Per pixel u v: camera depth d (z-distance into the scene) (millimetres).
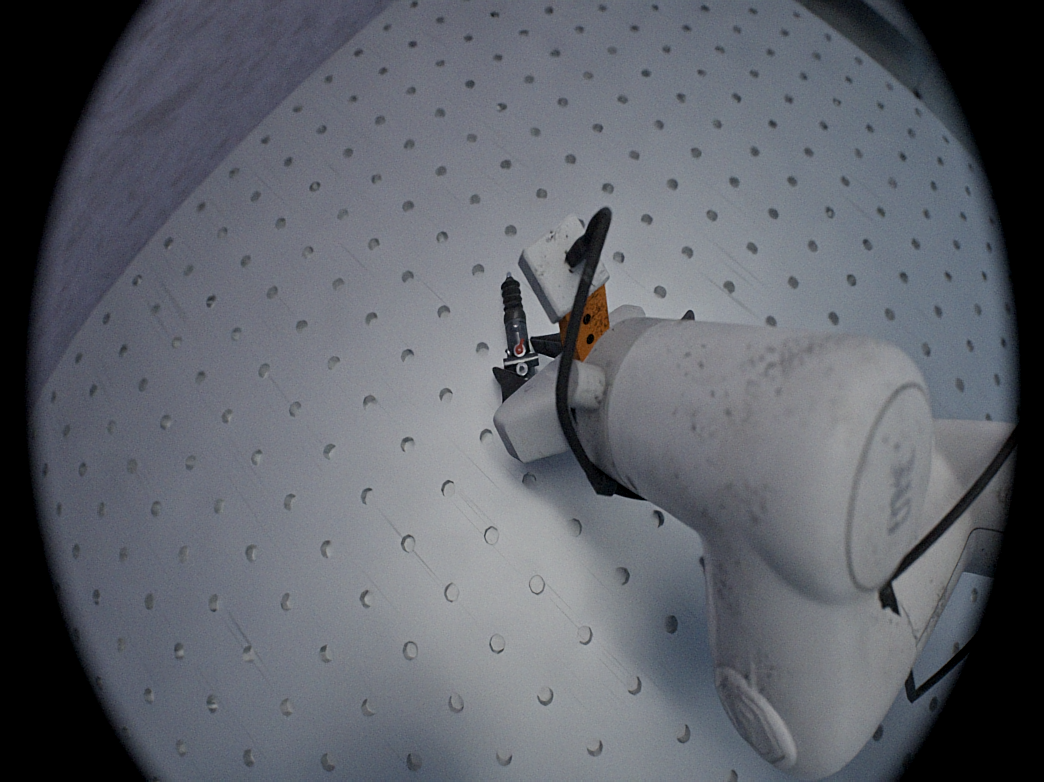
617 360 198
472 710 333
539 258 223
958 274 433
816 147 477
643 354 186
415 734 328
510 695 335
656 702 332
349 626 350
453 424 395
